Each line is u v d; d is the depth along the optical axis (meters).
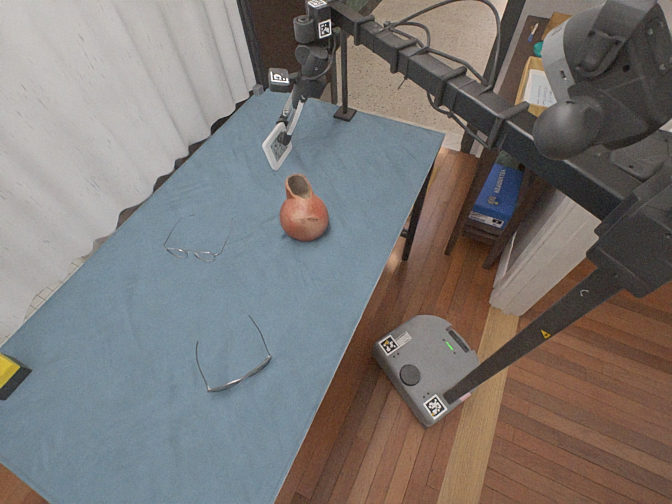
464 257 1.680
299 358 0.709
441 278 1.622
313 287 0.797
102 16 0.723
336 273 0.815
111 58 0.769
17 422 0.658
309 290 0.793
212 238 0.885
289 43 1.651
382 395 1.349
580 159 0.442
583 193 0.443
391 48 0.628
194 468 0.608
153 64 0.873
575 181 0.445
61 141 0.743
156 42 0.842
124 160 0.865
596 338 1.440
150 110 0.913
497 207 1.437
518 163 1.685
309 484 1.197
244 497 0.582
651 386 1.329
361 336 1.482
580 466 1.196
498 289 1.450
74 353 0.730
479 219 1.509
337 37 0.783
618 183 0.417
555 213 1.064
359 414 1.315
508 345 0.699
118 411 0.664
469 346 1.442
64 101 0.697
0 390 0.664
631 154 0.449
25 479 0.606
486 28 2.915
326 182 0.979
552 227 1.059
